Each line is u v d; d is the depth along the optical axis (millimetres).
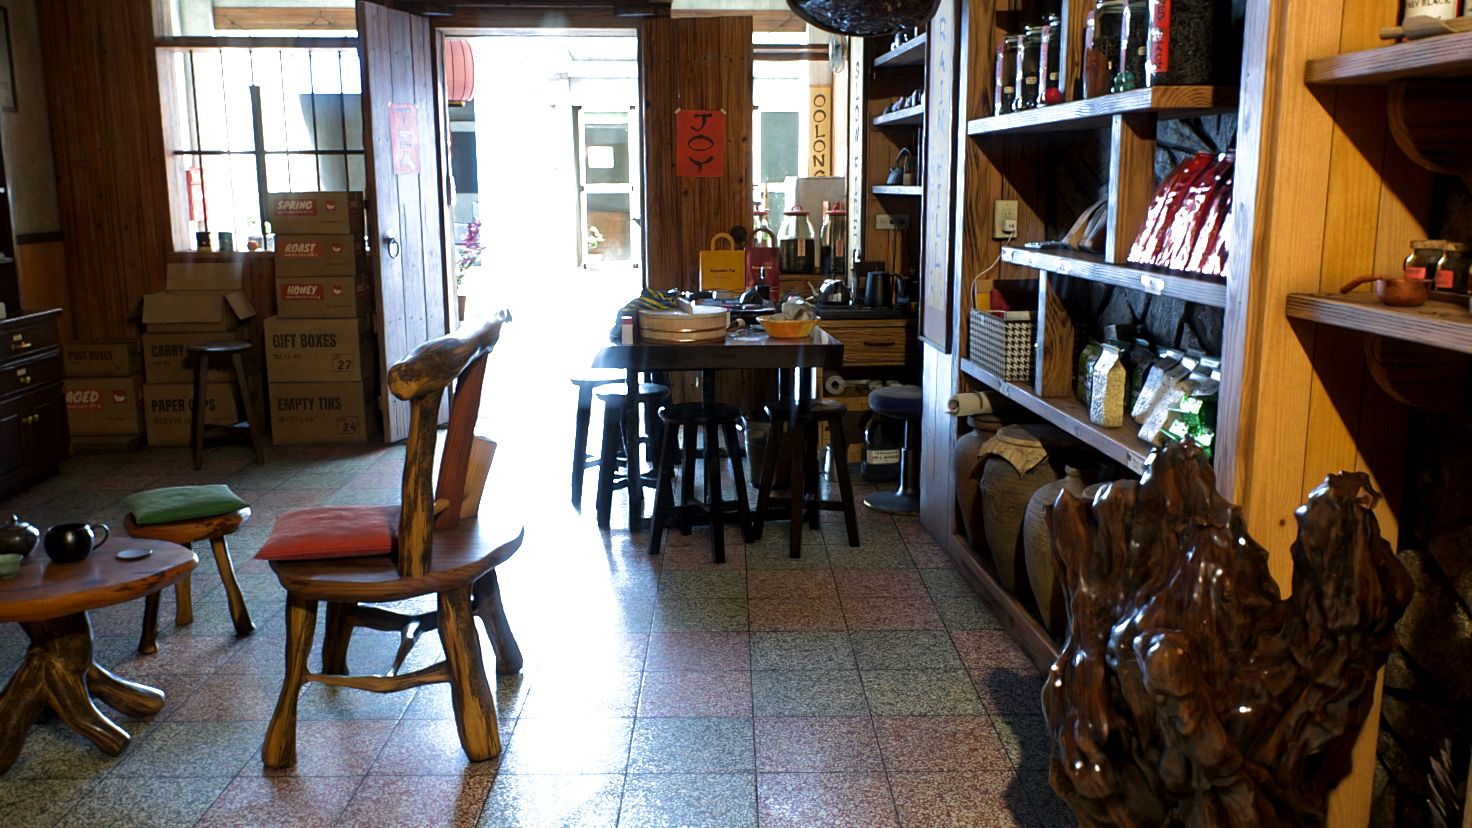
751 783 2760
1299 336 2133
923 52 5165
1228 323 2221
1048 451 3505
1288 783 1909
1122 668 2014
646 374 5870
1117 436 2874
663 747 2939
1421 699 2214
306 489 5444
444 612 2856
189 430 6352
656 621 3783
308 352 6303
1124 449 2768
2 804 2684
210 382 6330
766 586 4106
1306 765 1955
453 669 2860
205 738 2999
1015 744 2945
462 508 3218
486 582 3256
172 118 6608
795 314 4604
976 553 4092
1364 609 1759
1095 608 2150
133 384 6321
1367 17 2037
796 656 3498
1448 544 2099
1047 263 3273
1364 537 1756
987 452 3633
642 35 6499
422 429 2621
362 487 5475
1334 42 2041
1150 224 2679
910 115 5038
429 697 3232
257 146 6655
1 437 5144
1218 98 2595
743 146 6568
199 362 5951
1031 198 4113
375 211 6055
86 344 6329
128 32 6372
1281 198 2084
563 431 6689
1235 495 2212
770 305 5247
